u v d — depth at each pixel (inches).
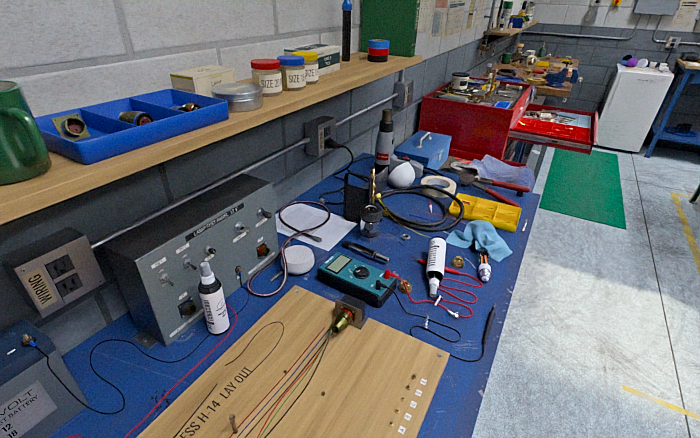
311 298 31.69
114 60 24.94
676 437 58.96
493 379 66.98
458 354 28.03
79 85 23.50
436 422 23.59
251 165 38.59
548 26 172.76
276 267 36.15
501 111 70.51
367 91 57.90
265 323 29.24
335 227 42.37
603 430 59.63
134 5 24.98
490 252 38.01
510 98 80.12
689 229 111.57
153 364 26.68
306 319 29.69
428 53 76.51
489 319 30.52
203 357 27.28
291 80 30.99
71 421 23.10
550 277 91.32
